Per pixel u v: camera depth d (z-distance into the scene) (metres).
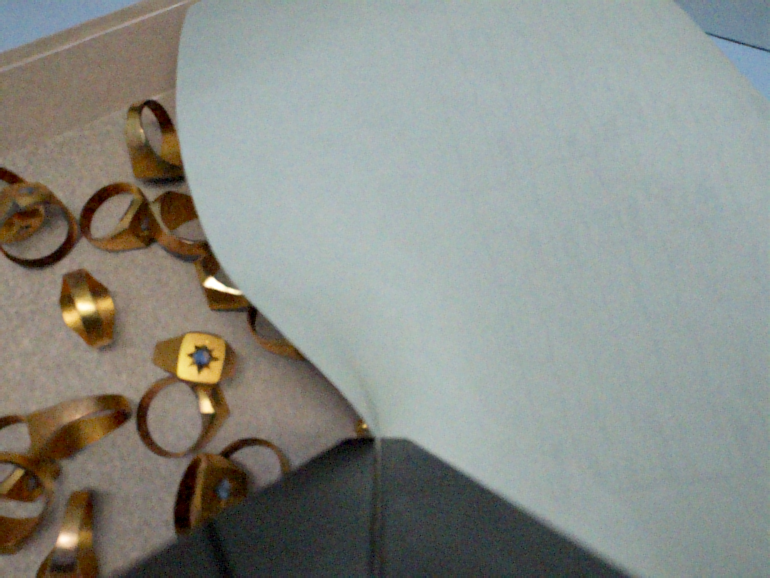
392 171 0.140
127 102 0.204
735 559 0.108
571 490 0.129
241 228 0.133
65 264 0.186
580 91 0.132
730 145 0.121
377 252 0.141
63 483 0.164
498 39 0.140
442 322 0.142
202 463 0.150
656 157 0.123
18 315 0.180
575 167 0.130
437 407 0.140
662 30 0.140
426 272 0.142
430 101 0.140
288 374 0.176
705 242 0.118
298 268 0.133
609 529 0.124
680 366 0.119
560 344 0.133
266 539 0.057
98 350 0.177
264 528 0.060
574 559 0.053
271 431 0.171
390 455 0.098
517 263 0.137
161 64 0.203
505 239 0.137
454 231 0.140
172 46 0.202
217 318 0.181
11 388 0.173
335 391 0.175
